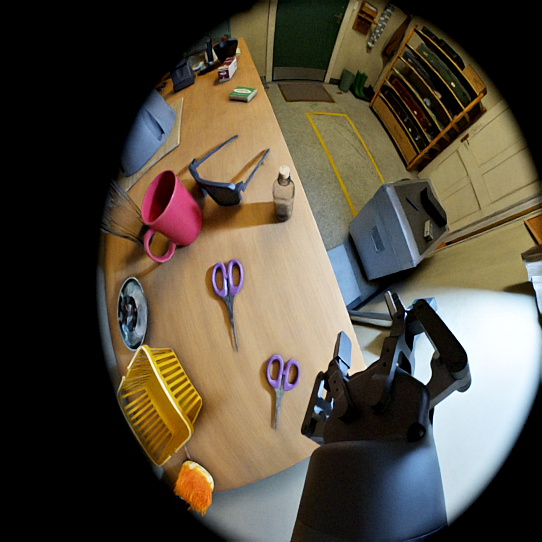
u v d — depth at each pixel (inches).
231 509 4.32
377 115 73.52
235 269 8.83
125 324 3.82
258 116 10.55
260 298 9.20
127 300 4.12
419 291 29.77
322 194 50.03
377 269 40.78
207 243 8.26
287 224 10.38
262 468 7.18
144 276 5.85
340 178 53.65
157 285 6.38
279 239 10.06
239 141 9.70
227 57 8.74
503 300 9.12
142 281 5.73
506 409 2.97
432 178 67.22
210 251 8.30
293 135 49.53
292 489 6.56
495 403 3.96
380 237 35.11
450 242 74.60
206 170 8.51
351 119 62.92
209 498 3.67
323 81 61.77
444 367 2.15
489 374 5.82
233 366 7.99
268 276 9.54
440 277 28.33
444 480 3.16
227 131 9.35
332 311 10.71
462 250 32.29
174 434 4.76
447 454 4.29
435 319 2.82
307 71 52.23
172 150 7.13
